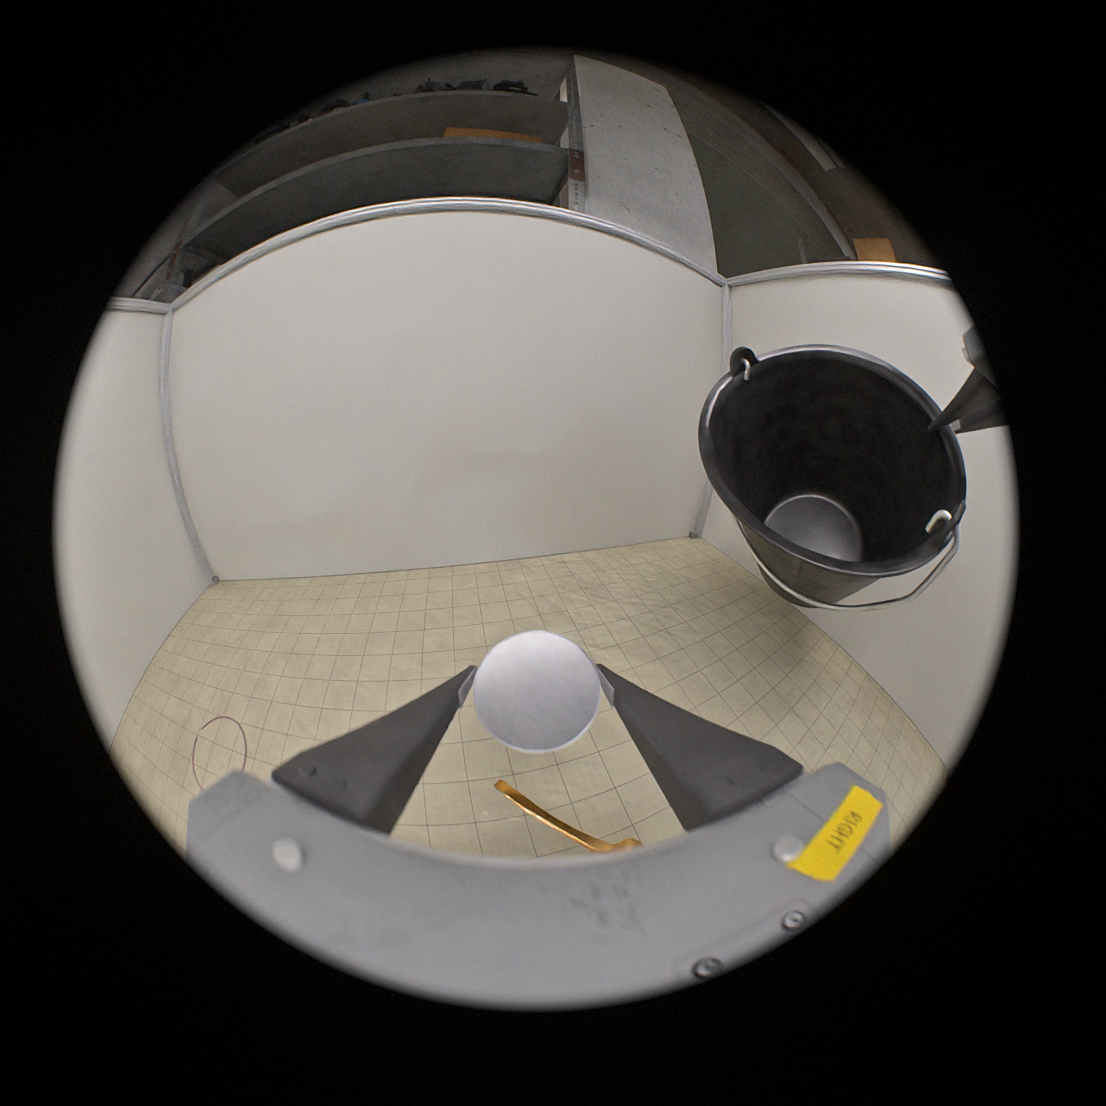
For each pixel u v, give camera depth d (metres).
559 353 0.439
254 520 0.389
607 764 0.217
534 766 0.219
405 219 0.234
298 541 0.446
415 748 0.057
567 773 0.211
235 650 0.252
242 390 0.275
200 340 0.162
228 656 0.235
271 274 0.185
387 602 0.448
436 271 0.312
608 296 0.401
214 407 0.254
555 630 0.416
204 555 0.351
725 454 0.263
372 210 0.190
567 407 0.491
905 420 0.080
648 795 0.176
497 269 0.336
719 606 0.452
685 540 0.712
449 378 0.413
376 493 0.463
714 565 0.589
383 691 0.284
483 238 0.297
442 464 0.477
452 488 0.502
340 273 0.253
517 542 0.592
